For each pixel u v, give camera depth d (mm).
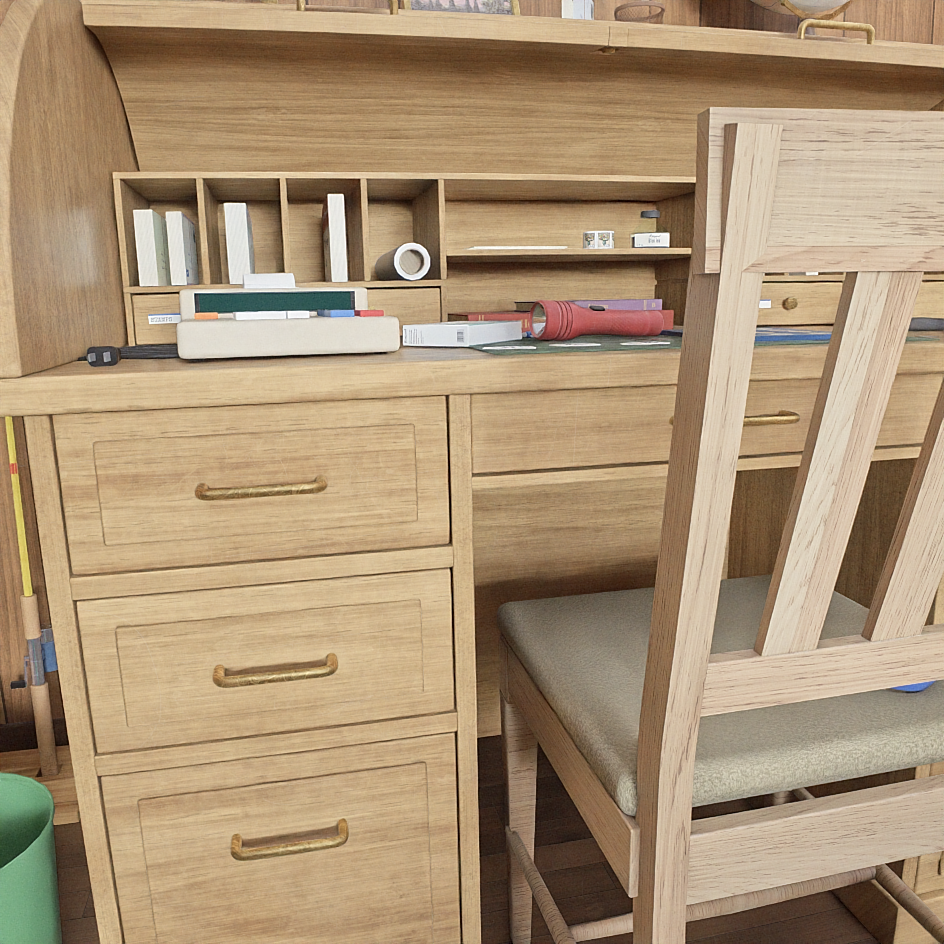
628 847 601
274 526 710
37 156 686
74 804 1301
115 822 738
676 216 1307
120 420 671
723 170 426
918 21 1556
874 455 849
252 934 785
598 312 920
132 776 733
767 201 428
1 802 935
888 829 626
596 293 1383
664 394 783
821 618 565
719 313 445
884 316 463
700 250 442
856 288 451
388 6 1347
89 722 716
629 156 1318
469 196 1262
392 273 1117
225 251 1242
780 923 1047
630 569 1297
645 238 1195
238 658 727
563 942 802
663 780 558
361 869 796
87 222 858
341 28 923
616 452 784
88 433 667
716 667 561
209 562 710
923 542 553
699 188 439
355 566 740
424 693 780
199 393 650
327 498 715
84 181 854
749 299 446
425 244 1194
